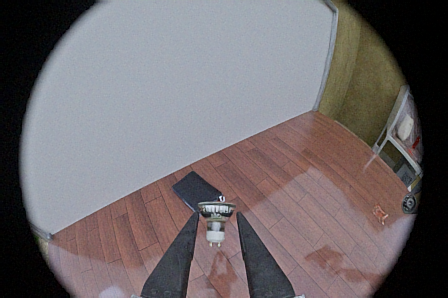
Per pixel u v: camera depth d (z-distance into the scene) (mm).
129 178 424
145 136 377
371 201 390
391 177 458
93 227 350
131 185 446
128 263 293
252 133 673
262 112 616
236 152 604
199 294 257
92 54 159
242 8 253
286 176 514
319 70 666
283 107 688
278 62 468
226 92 443
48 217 236
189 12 212
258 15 288
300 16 336
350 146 644
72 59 131
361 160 564
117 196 431
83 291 171
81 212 350
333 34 476
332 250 303
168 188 484
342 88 1677
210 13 236
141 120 341
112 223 375
